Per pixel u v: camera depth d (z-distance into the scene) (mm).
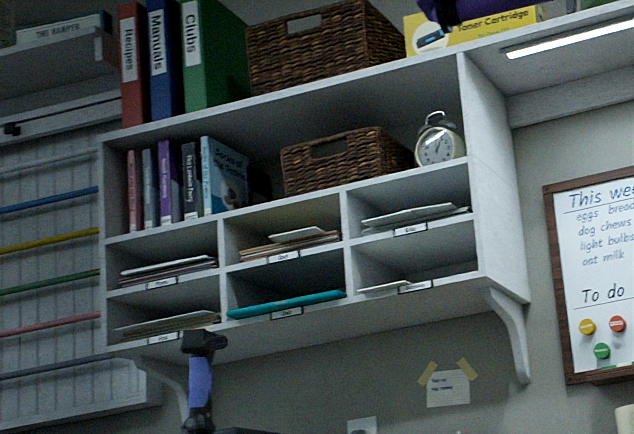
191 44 2504
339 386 2516
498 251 2264
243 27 2697
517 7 1476
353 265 2272
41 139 2910
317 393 2529
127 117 2516
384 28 2494
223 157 2534
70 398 2715
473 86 2311
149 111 2537
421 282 2202
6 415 2760
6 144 2900
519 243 2413
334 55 2415
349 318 2359
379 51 2450
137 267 2548
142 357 2460
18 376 2735
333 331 2452
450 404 2421
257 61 2471
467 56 2309
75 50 2756
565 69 2418
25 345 2788
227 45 2604
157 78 2514
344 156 2363
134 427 2658
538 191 2465
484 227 2208
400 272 2492
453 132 2563
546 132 2489
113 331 2431
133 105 2519
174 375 2554
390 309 2327
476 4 1476
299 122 2526
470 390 2415
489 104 2394
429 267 2484
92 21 2795
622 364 2257
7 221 2886
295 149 2399
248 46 2486
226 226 2388
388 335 2505
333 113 2500
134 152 2538
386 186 2305
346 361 2524
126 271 2428
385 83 2385
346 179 2351
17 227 2873
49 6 3008
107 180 2510
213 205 2459
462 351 2440
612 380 2274
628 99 2435
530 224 2454
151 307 2537
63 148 2883
